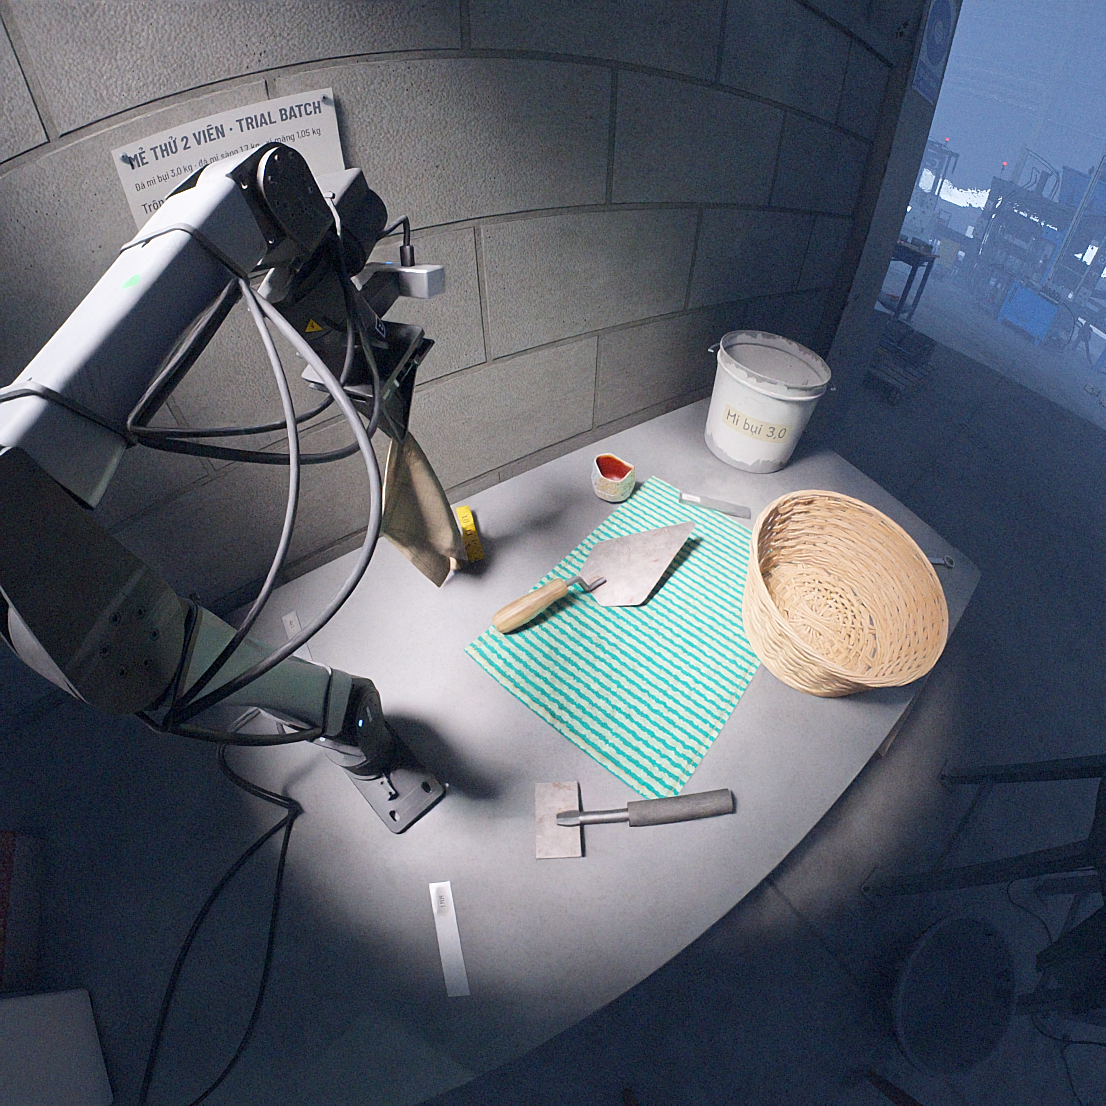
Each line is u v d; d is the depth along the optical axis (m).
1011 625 1.389
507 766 0.451
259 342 0.403
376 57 0.265
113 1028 0.187
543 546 0.650
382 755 0.415
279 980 0.276
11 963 0.172
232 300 0.169
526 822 0.412
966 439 2.292
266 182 0.166
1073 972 0.326
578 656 0.534
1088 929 0.332
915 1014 0.596
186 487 0.445
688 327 0.783
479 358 0.590
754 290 0.813
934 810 0.982
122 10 0.120
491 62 0.319
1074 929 0.359
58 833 0.312
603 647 0.542
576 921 0.345
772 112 0.515
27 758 0.363
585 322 0.649
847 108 0.565
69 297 0.241
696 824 0.406
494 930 0.338
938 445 2.214
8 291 0.194
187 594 0.530
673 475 0.752
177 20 0.150
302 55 0.230
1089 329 4.226
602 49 0.352
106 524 0.393
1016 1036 0.460
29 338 0.231
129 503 0.403
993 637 1.360
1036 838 0.833
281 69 0.230
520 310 0.573
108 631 0.125
